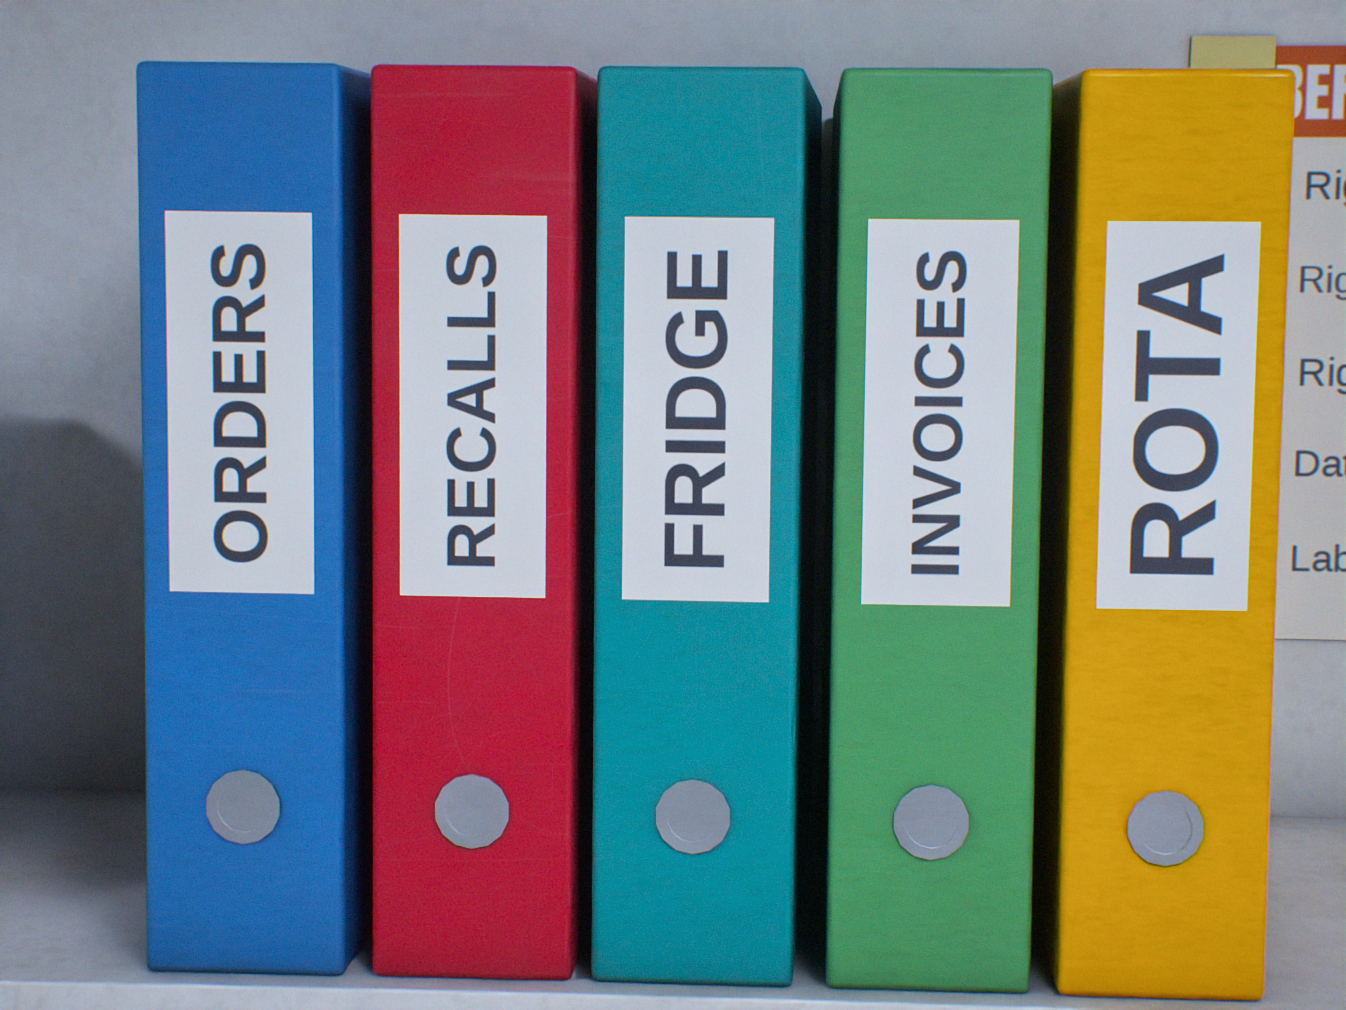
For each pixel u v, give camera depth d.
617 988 0.916
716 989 0.916
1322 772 1.191
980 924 0.911
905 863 0.910
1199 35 1.160
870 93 0.882
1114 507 0.892
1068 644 0.898
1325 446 1.174
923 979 0.914
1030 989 0.920
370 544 0.959
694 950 0.917
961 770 0.905
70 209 1.197
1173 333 0.885
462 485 0.904
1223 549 0.892
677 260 0.892
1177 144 0.878
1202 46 1.158
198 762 0.921
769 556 0.901
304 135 0.895
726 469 0.898
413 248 0.897
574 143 0.891
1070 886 0.907
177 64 0.896
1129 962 0.909
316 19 1.182
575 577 0.909
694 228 0.890
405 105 0.892
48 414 1.208
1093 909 0.907
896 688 0.903
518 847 0.917
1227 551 0.892
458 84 0.890
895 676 0.903
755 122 0.886
